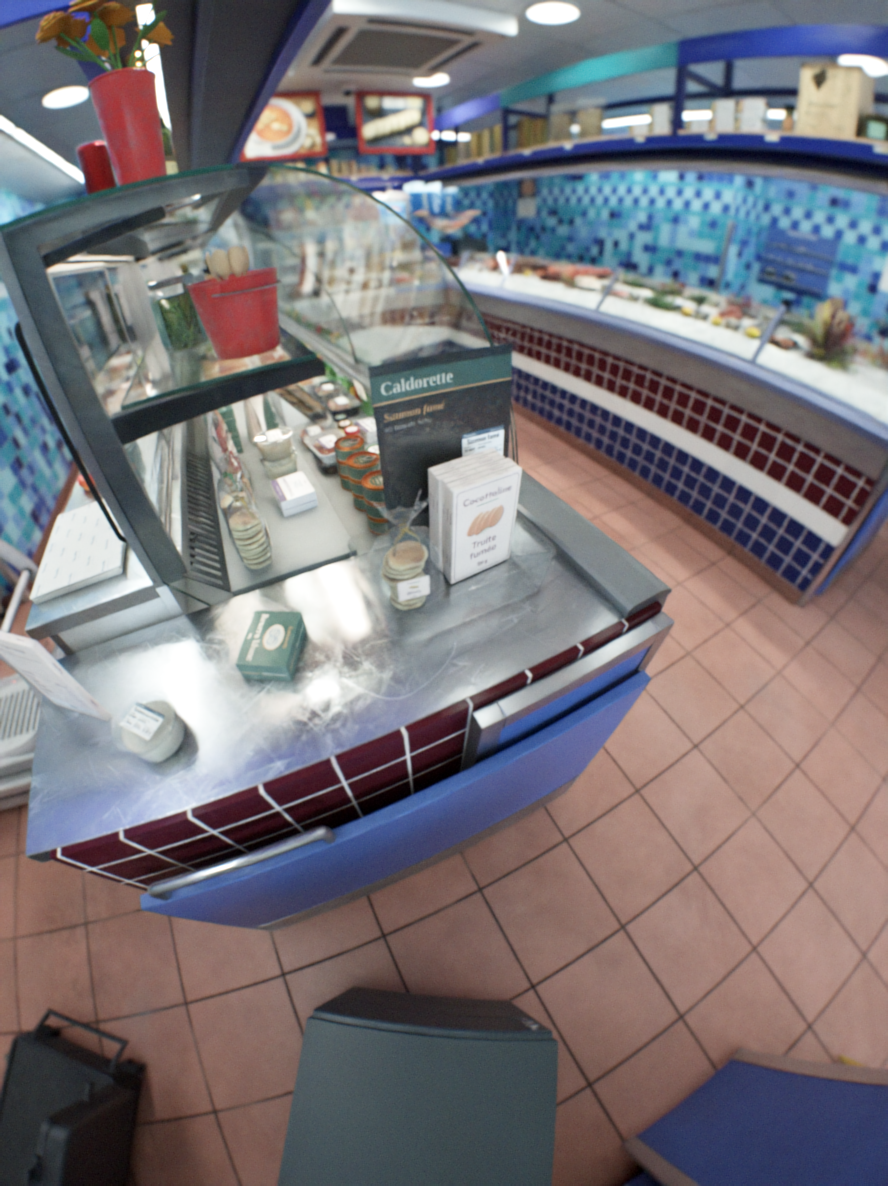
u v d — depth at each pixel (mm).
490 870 1066
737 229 2704
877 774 1011
